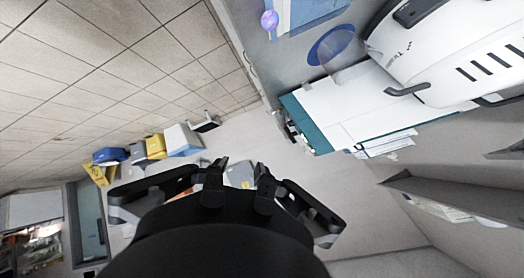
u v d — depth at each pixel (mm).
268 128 1976
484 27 255
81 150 1930
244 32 302
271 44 353
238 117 2142
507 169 531
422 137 773
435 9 286
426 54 315
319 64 493
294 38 357
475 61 269
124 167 2632
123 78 1093
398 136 604
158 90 1317
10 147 1449
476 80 274
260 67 420
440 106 353
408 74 364
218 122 2094
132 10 738
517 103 424
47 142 1551
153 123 1828
